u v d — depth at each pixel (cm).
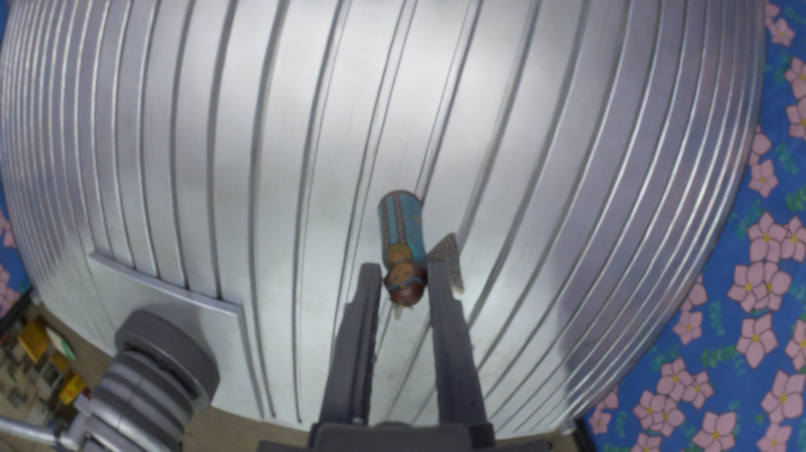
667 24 16.8
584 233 27.0
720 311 27.1
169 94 17.7
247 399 34.4
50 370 180.5
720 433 17.6
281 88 19.2
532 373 37.7
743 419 14.5
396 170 22.9
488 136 22.1
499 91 20.5
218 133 20.0
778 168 17.5
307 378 34.2
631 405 39.3
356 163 22.4
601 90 20.5
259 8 15.9
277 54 17.9
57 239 21.5
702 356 28.0
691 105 21.3
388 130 21.4
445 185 23.7
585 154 24.2
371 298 13.1
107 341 31.7
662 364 36.3
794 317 11.9
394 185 23.4
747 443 11.3
